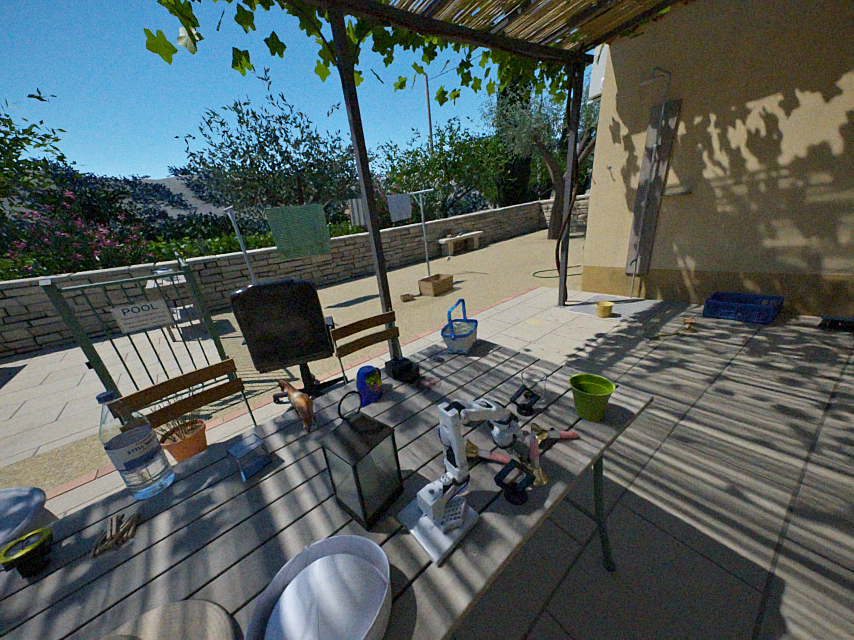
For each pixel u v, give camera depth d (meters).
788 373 2.285
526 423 0.993
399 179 12.355
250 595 0.650
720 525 1.405
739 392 2.146
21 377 3.962
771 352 2.531
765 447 1.744
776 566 1.277
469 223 9.464
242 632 0.601
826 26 2.606
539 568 1.297
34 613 0.707
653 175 3.455
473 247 9.285
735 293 3.225
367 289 6.170
